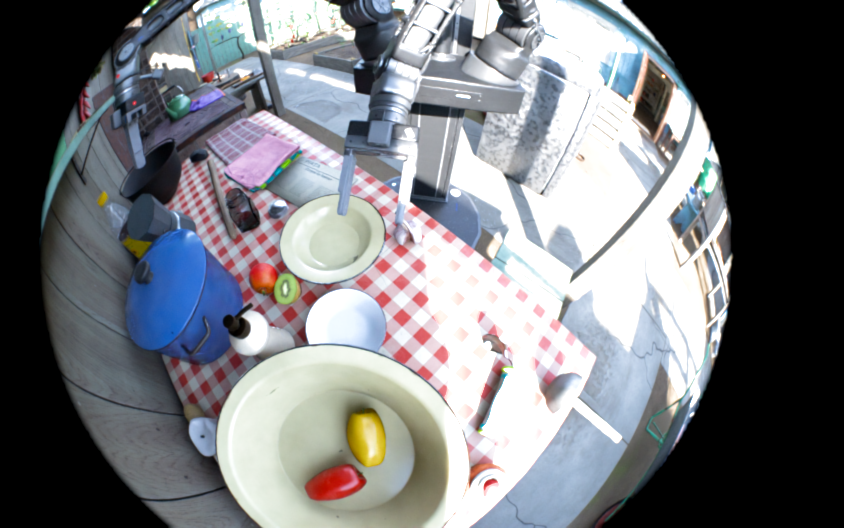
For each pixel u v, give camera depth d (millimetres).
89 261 269
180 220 465
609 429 291
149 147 981
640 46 1333
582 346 408
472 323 451
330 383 371
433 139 962
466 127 2057
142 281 278
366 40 480
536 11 289
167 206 638
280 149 701
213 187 661
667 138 2288
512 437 336
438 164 1070
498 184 1678
